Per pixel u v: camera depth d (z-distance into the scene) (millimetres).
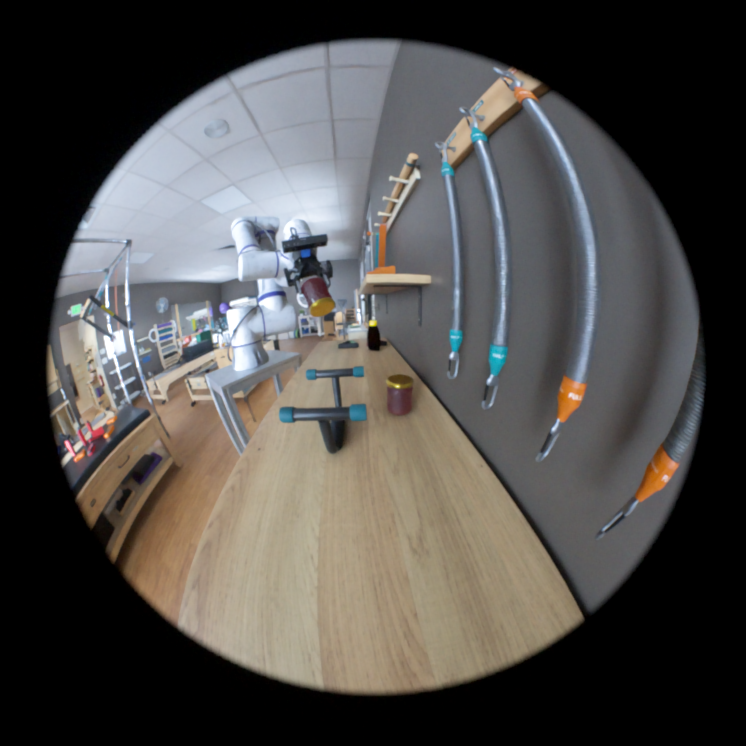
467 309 354
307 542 163
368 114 490
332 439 293
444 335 479
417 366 737
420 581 112
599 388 95
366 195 1936
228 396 580
